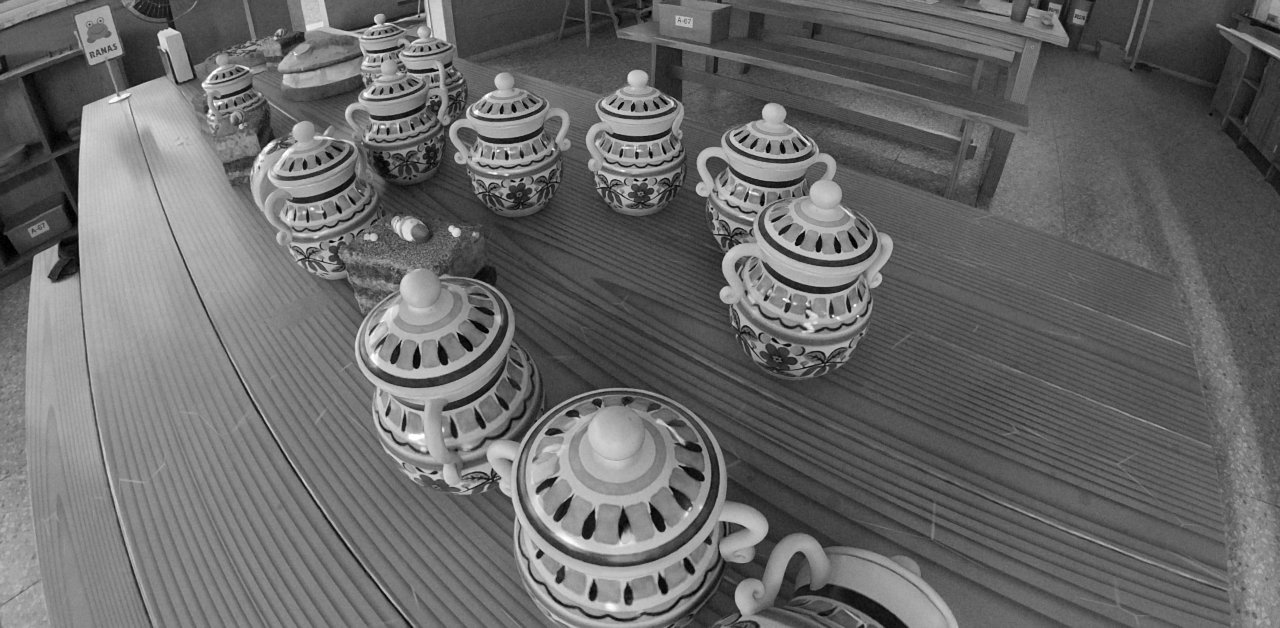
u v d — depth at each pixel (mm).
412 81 550
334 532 241
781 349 314
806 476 283
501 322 248
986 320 389
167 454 262
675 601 172
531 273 453
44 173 1553
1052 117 2837
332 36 912
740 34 4250
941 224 516
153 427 277
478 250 391
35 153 1405
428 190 577
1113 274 428
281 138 467
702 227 516
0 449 776
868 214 534
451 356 222
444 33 3229
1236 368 1047
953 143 1809
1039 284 424
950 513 251
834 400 332
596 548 152
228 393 315
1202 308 1294
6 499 675
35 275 793
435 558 236
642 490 162
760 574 233
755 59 2066
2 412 870
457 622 207
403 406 233
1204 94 3747
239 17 2167
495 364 230
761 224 324
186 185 587
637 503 159
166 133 751
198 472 256
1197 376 302
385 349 221
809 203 317
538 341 383
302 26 2451
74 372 599
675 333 392
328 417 310
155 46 1869
